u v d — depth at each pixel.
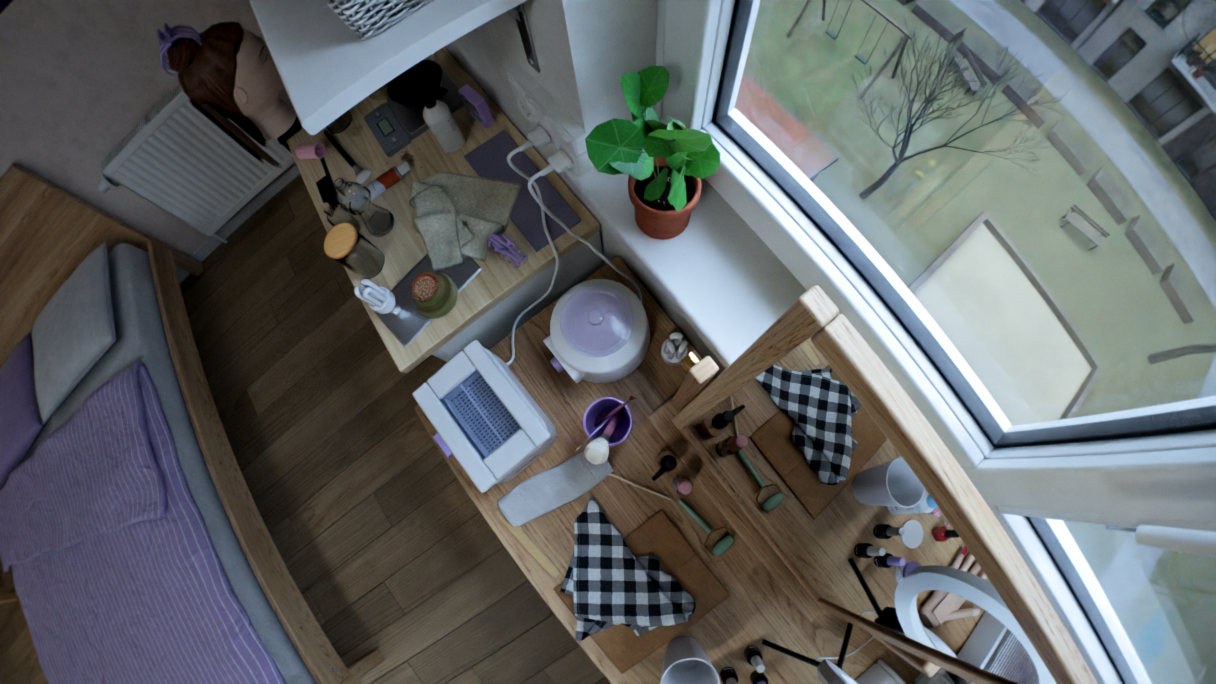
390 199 0.855
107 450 1.017
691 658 0.589
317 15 0.399
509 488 0.768
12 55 0.621
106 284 1.166
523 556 0.740
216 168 1.412
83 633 0.890
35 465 0.990
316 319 1.649
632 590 0.706
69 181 1.009
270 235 1.753
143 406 1.077
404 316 0.794
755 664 0.634
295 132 0.910
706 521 0.748
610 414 0.722
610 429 0.700
